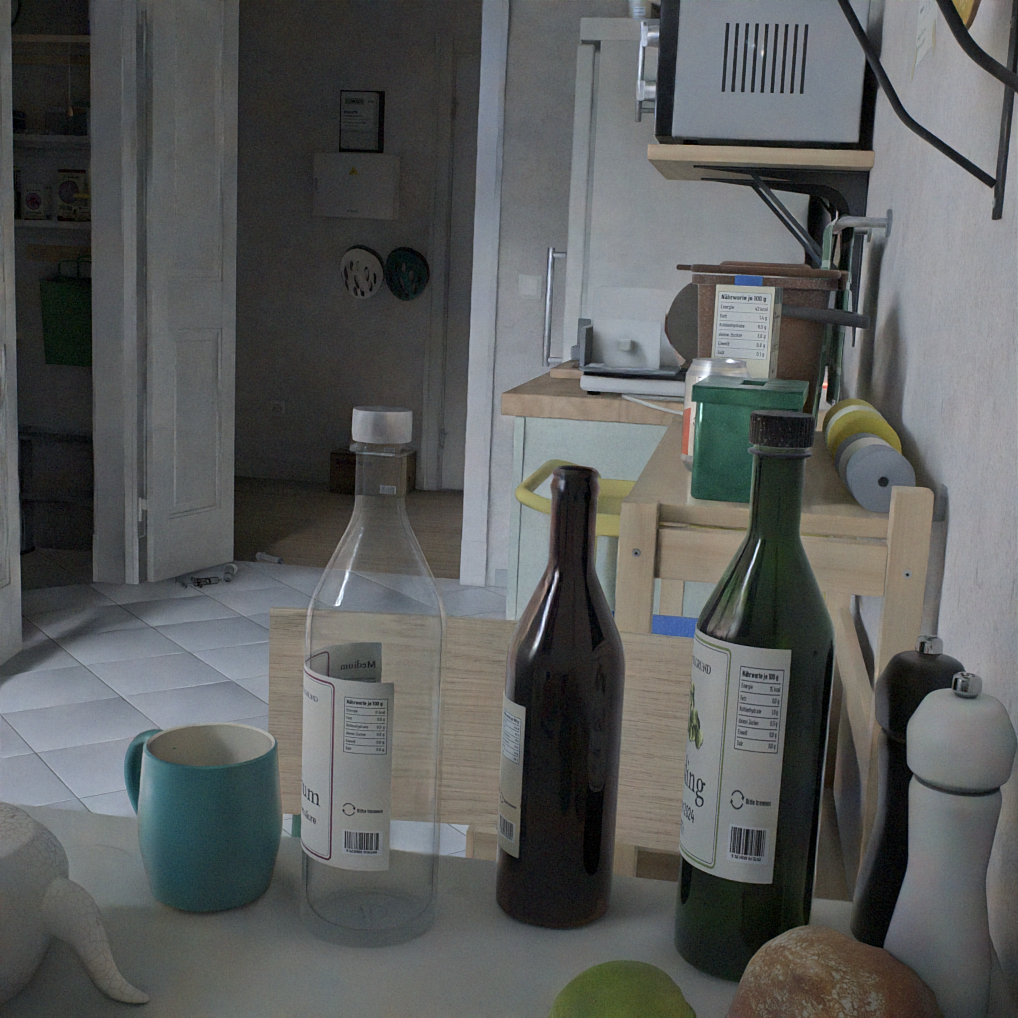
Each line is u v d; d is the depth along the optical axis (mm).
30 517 5009
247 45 6596
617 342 2399
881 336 1870
